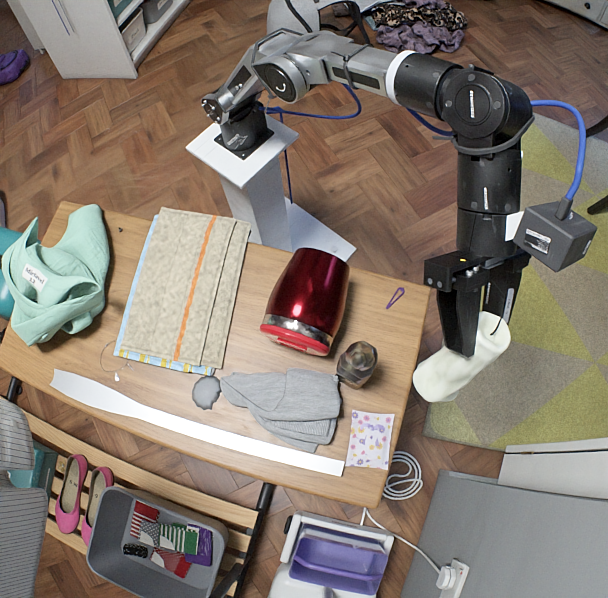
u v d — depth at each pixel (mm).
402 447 1190
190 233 775
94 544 820
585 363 1240
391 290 755
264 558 1086
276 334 630
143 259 770
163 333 714
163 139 1577
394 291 755
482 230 344
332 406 645
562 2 1809
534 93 1647
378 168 1499
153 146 1566
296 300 630
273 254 783
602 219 1419
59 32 1440
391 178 1484
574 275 1344
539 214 290
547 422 1184
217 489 1158
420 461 1174
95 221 756
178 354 702
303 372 677
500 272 392
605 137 1571
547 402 1206
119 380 711
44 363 721
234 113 724
